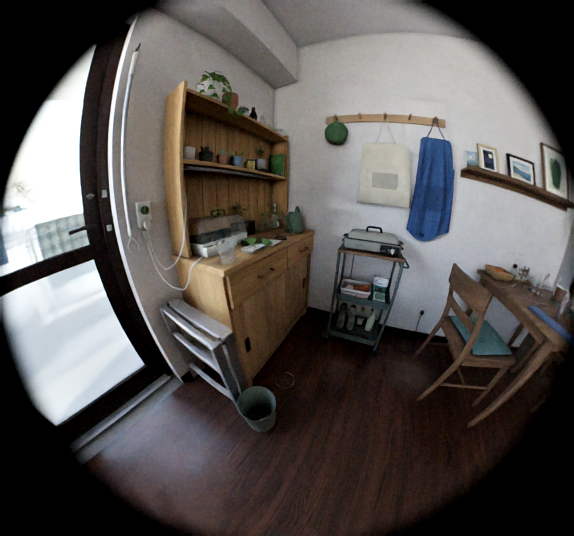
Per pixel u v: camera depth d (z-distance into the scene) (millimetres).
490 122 450
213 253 673
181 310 639
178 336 688
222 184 876
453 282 663
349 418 660
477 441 303
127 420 474
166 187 581
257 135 991
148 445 396
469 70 352
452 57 365
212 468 394
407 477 307
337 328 1261
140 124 405
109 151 371
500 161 512
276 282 924
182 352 761
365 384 851
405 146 794
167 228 662
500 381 535
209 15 263
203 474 358
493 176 538
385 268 1158
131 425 459
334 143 988
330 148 1056
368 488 312
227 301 594
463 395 587
